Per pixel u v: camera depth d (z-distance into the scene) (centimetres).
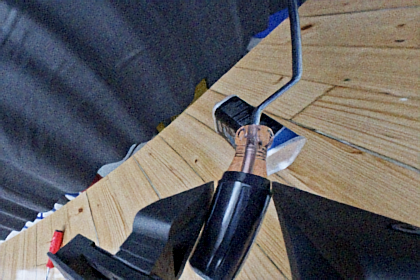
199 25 17.2
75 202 43.4
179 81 23.1
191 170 21.3
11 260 53.8
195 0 14.5
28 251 48.5
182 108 26.4
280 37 12.0
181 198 6.7
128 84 25.9
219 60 20.0
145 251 5.2
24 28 19.0
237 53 17.3
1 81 25.2
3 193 44.6
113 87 25.1
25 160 35.8
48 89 25.9
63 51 21.2
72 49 20.9
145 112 29.4
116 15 17.0
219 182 6.6
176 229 5.2
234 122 13.0
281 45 11.9
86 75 23.8
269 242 8.9
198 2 14.5
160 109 28.9
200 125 22.5
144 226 6.1
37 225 52.6
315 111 8.0
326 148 6.7
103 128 31.8
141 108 28.8
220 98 20.1
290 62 10.7
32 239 50.5
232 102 13.6
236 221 5.0
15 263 50.6
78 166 39.2
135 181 30.7
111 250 26.8
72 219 40.7
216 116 16.2
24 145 33.0
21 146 33.0
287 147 8.1
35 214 55.3
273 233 8.9
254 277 8.6
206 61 21.7
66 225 41.3
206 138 20.7
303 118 8.9
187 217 5.7
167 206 6.3
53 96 26.7
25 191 45.7
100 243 29.8
